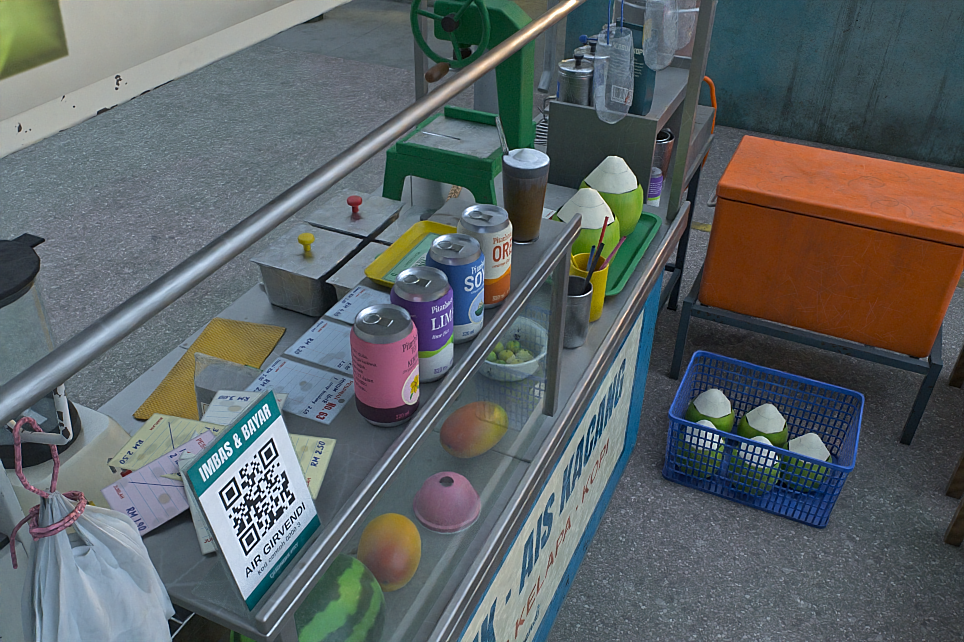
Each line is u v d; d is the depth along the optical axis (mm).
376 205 1803
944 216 2387
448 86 734
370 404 841
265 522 685
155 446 827
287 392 905
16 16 326
